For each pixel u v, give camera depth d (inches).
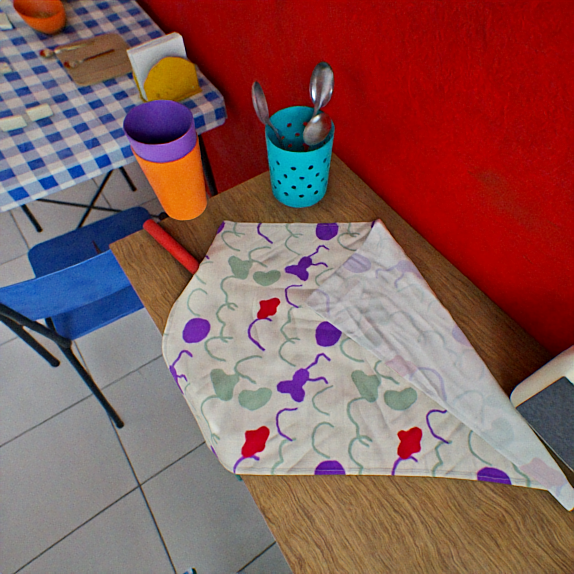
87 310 43.77
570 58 16.19
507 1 17.06
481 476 20.47
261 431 21.56
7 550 49.55
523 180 19.76
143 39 47.36
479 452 20.99
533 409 19.79
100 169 39.92
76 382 58.53
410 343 23.80
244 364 23.36
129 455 53.70
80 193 75.88
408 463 20.76
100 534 49.72
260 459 20.91
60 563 48.67
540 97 17.49
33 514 50.98
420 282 25.10
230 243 27.36
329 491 20.23
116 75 44.01
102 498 51.46
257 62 35.11
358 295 25.37
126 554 48.71
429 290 24.85
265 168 44.50
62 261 46.86
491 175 21.04
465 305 25.11
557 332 22.55
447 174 23.38
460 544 19.21
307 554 19.03
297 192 27.75
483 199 22.16
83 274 30.92
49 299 32.08
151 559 48.40
